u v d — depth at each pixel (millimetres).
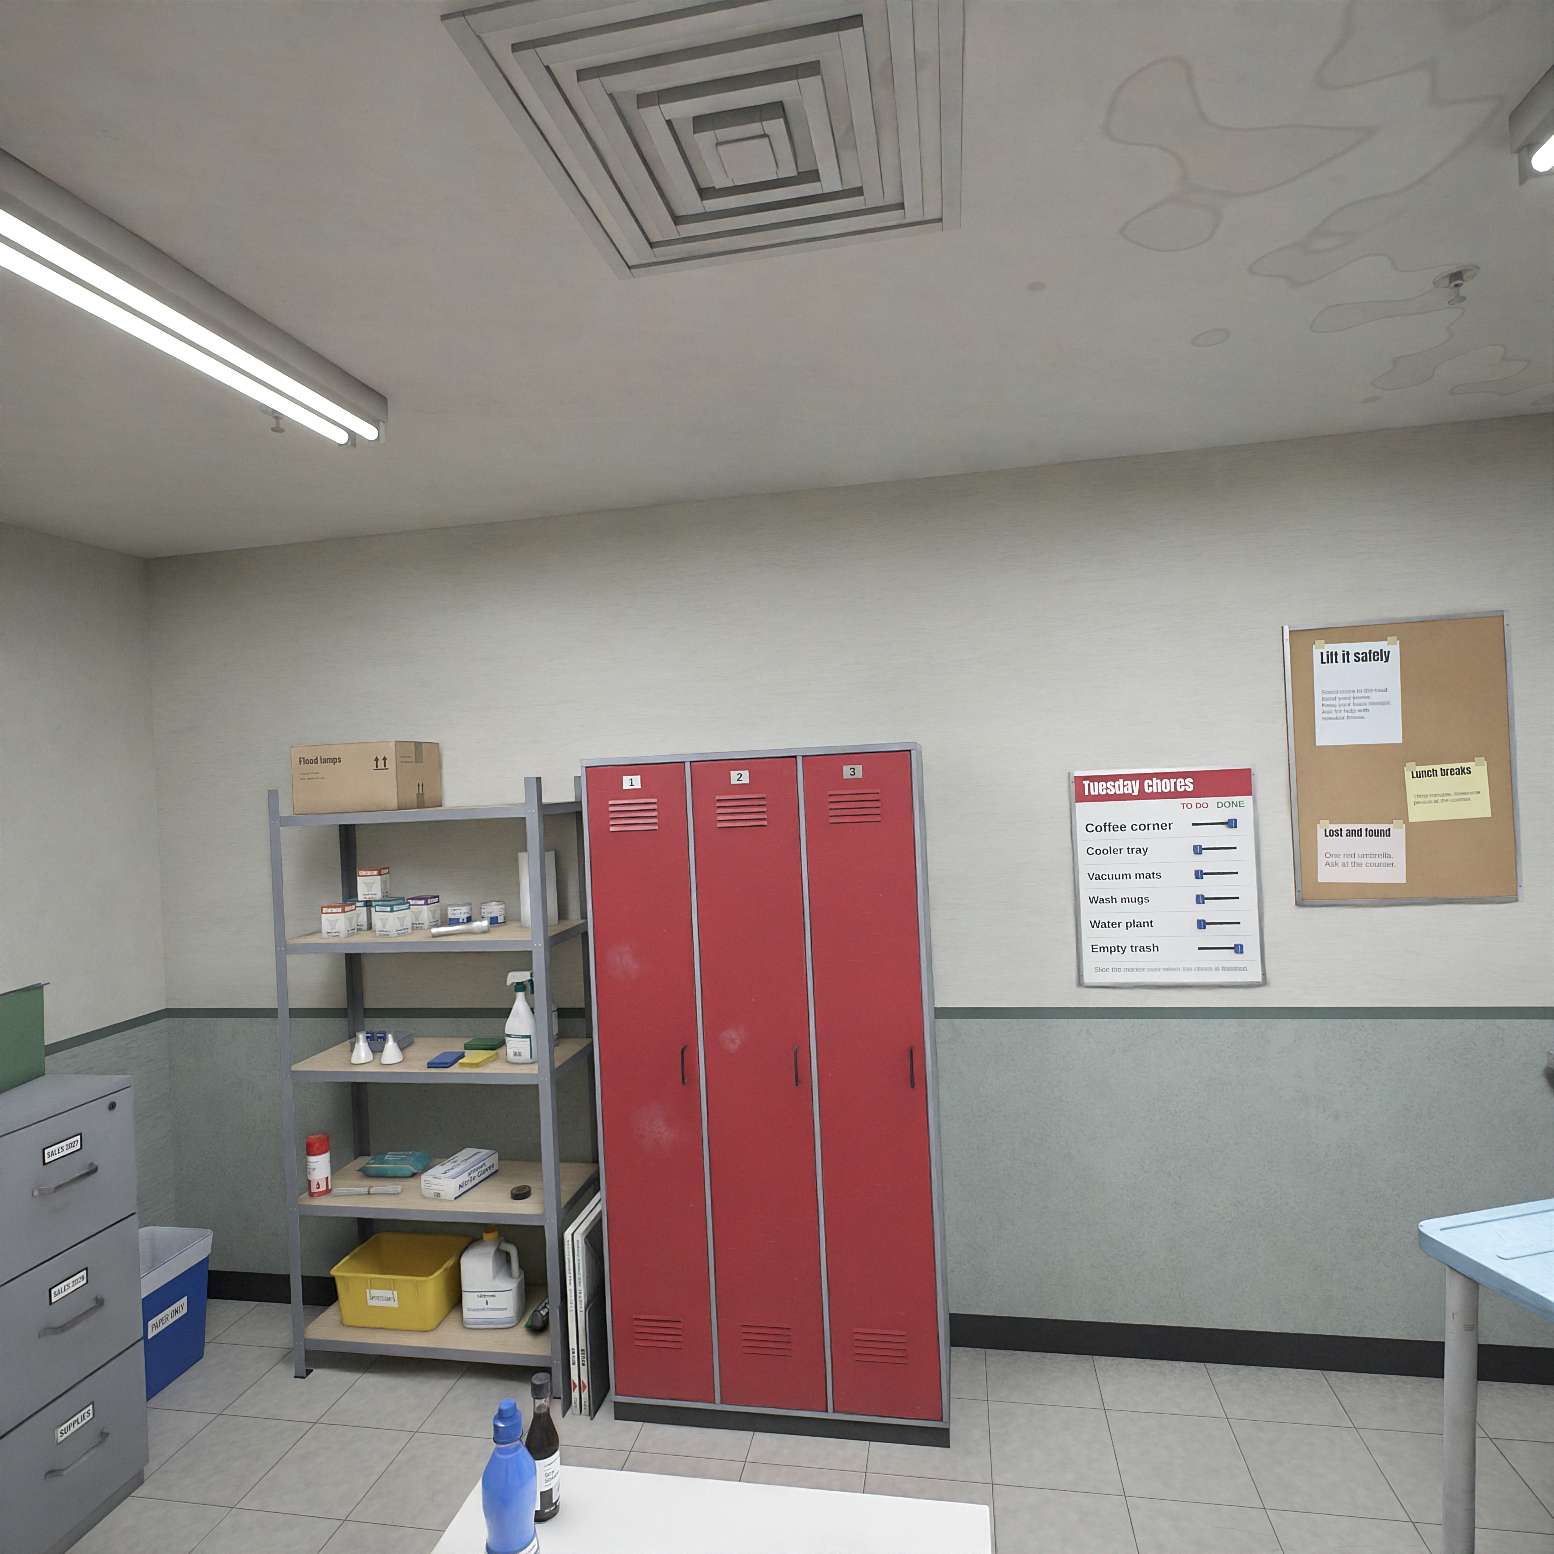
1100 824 2726
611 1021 2545
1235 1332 2678
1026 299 1770
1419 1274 2592
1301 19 1123
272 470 2499
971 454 2640
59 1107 2220
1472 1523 1122
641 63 1133
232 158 1277
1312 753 2623
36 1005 2430
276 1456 2494
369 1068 2805
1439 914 2578
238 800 3269
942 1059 2828
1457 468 2563
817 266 1620
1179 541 2696
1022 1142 2787
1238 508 2666
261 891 3255
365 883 2994
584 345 1871
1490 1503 2150
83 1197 2269
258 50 1095
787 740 2910
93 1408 2267
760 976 2468
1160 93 1237
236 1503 2334
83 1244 2264
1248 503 2661
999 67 1177
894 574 2846
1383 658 2588
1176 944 2689
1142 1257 2726
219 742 3282
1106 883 2723
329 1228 3214
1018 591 2779
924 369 2060
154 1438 2587
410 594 3143
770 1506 1286
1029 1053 2781
